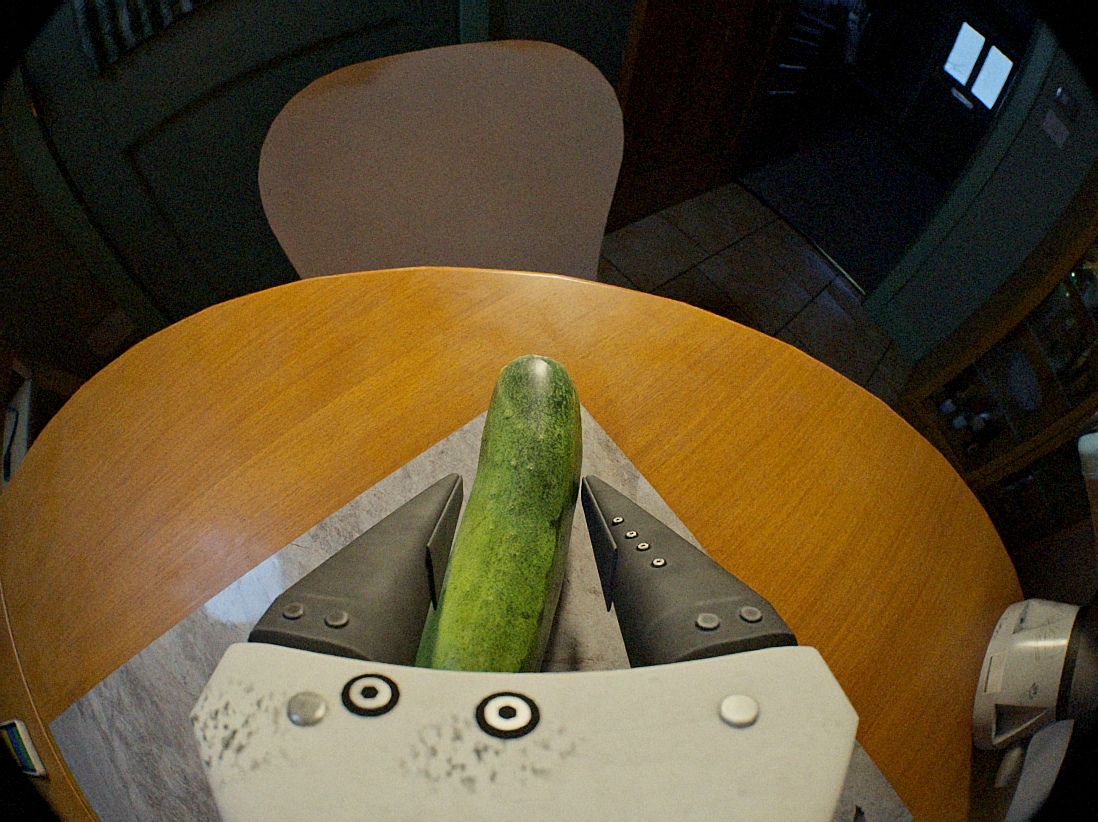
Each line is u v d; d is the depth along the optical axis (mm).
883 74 2588
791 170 1660
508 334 220
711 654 62
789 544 182
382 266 479
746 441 203
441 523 116
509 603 126
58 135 210
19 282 295
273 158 325
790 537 183
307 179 362
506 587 128
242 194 666
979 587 168
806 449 204
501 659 117
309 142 334
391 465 187
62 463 159
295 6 401
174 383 194
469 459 190
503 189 456
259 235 776
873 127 2418
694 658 62
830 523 187
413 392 202
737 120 1167
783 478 196
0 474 212
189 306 743
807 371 225
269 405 194
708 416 208
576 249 541
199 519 165
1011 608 151
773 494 192
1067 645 69
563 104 389
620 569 99
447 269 237
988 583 168
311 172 359
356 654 59
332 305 222
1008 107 364
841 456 203
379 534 101
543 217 497
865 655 156
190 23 281
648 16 625
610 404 207
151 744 101
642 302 235
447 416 199
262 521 169
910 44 1937
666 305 236
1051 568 553
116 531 152
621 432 201
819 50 1334
